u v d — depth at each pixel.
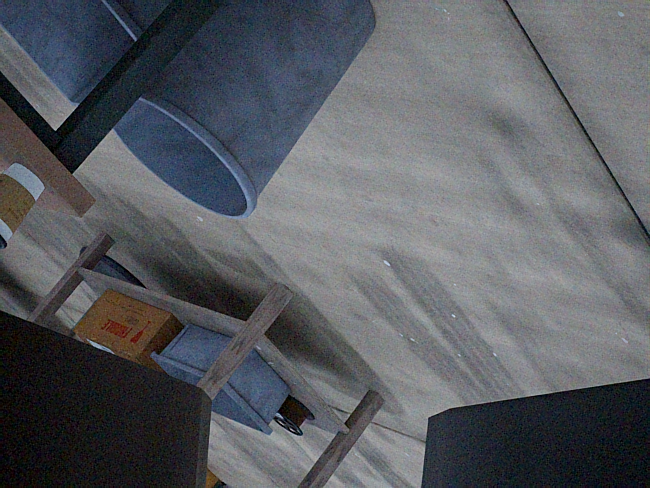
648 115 2.472
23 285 7.063
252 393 4.604
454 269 3.549
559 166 2.808
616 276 3.038
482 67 2.684
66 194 2.190
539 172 2.877
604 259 3.009
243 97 2.567
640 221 2.805
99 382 0.082
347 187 3.547
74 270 5.246
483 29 2.575
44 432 0.073
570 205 2.909
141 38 2.320
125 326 4.961
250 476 7.444
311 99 2.679
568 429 0.084
